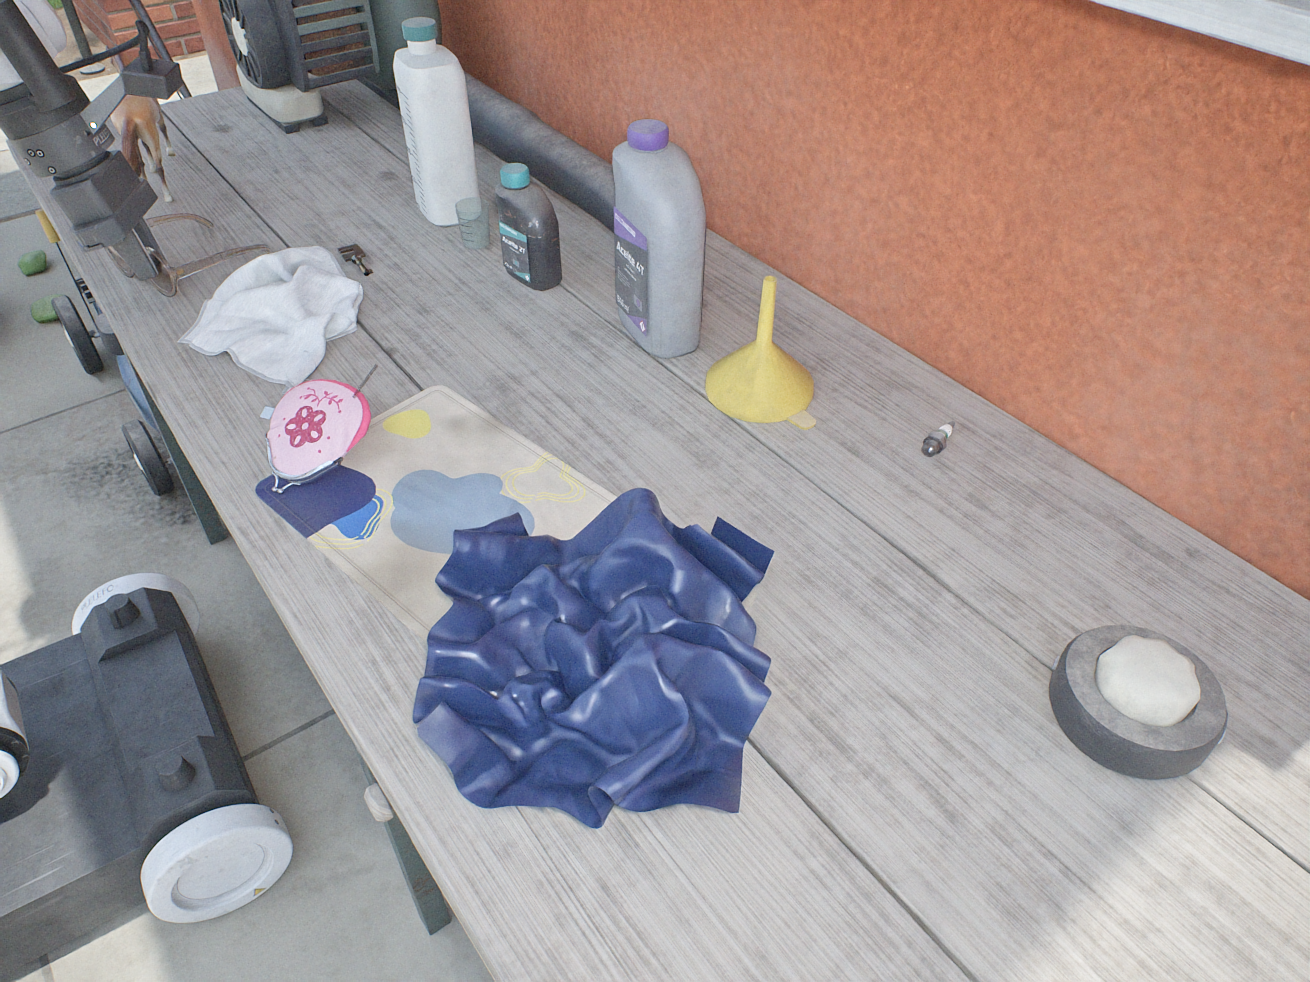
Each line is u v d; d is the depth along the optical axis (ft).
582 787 2.044
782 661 2.372
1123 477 2.866
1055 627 2.454
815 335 3.426
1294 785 2.126
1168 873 1.977
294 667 5.751
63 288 8.903
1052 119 2.580
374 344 3.370
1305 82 2.065
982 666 2.363
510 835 2.033
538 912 1.914
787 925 1.897
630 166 2.979
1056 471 2.896
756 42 3.363
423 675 2.335
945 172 2.937
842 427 3.045
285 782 5.191
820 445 2.979
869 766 2.159
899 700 2.289
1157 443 2.725
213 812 4.362
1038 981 1.820
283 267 3.516
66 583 6.229
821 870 1.980
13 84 2.986
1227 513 2.636
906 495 2.815
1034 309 2.879
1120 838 2.034
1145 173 2.435
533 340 3.393
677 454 2.944
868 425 3.053
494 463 2.896
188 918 4.490
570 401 3.136
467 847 2.013
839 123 3.205
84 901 4.328
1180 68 2.262
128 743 4.640
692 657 2.112
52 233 7.215
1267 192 2.219
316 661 2.363
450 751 1.992
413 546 2.640
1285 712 2.267
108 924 4.622
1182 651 2.195
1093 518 2.748
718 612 2.369
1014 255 2.858
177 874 4.260
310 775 5.223
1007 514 2.758
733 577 2.402
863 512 2.761
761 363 3.042
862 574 2.585
